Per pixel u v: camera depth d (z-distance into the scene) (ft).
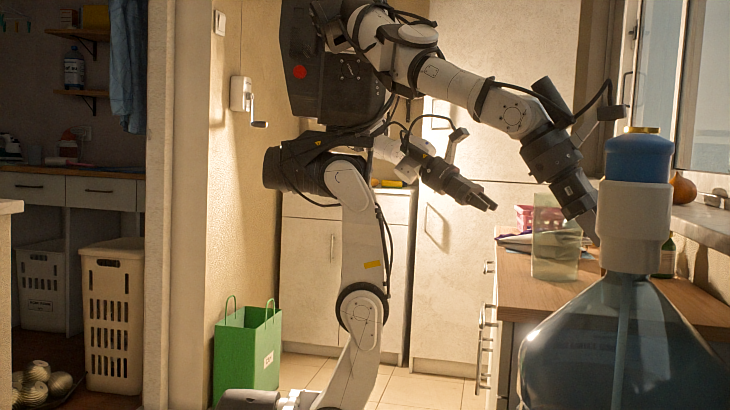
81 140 12.142
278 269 10.757
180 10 7.719
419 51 4.001
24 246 11.325
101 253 8.365
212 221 8.053
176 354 8.126
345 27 4.595
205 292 7.990
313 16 4.738
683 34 6.076
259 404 5.743
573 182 3.550
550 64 9.094
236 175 8.714
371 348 5.467
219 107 8.032
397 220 9.956
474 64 9.293
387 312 5.524
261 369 8.345
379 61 4.189
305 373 9.738
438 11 9.325
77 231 10.896
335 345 10.325
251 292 9.576
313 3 4.680
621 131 8.877
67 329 10.855
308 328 10.387
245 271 9.279
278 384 9.105
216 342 8.149
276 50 9.945
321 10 4.637
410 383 9.535
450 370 9.911
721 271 3.935
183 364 8.120
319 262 10.255
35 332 11.066
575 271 4.620
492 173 9.378
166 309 7.995
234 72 8.417
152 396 8.020
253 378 8.104
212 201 8.014
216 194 8.117
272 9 9.652
